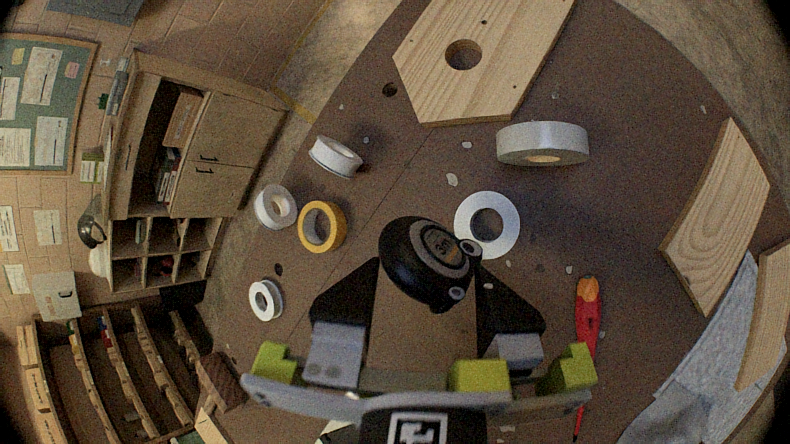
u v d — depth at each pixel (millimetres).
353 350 112
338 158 266
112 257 1060
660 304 171
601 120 200
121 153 776
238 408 473
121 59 681
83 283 1100
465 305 262
